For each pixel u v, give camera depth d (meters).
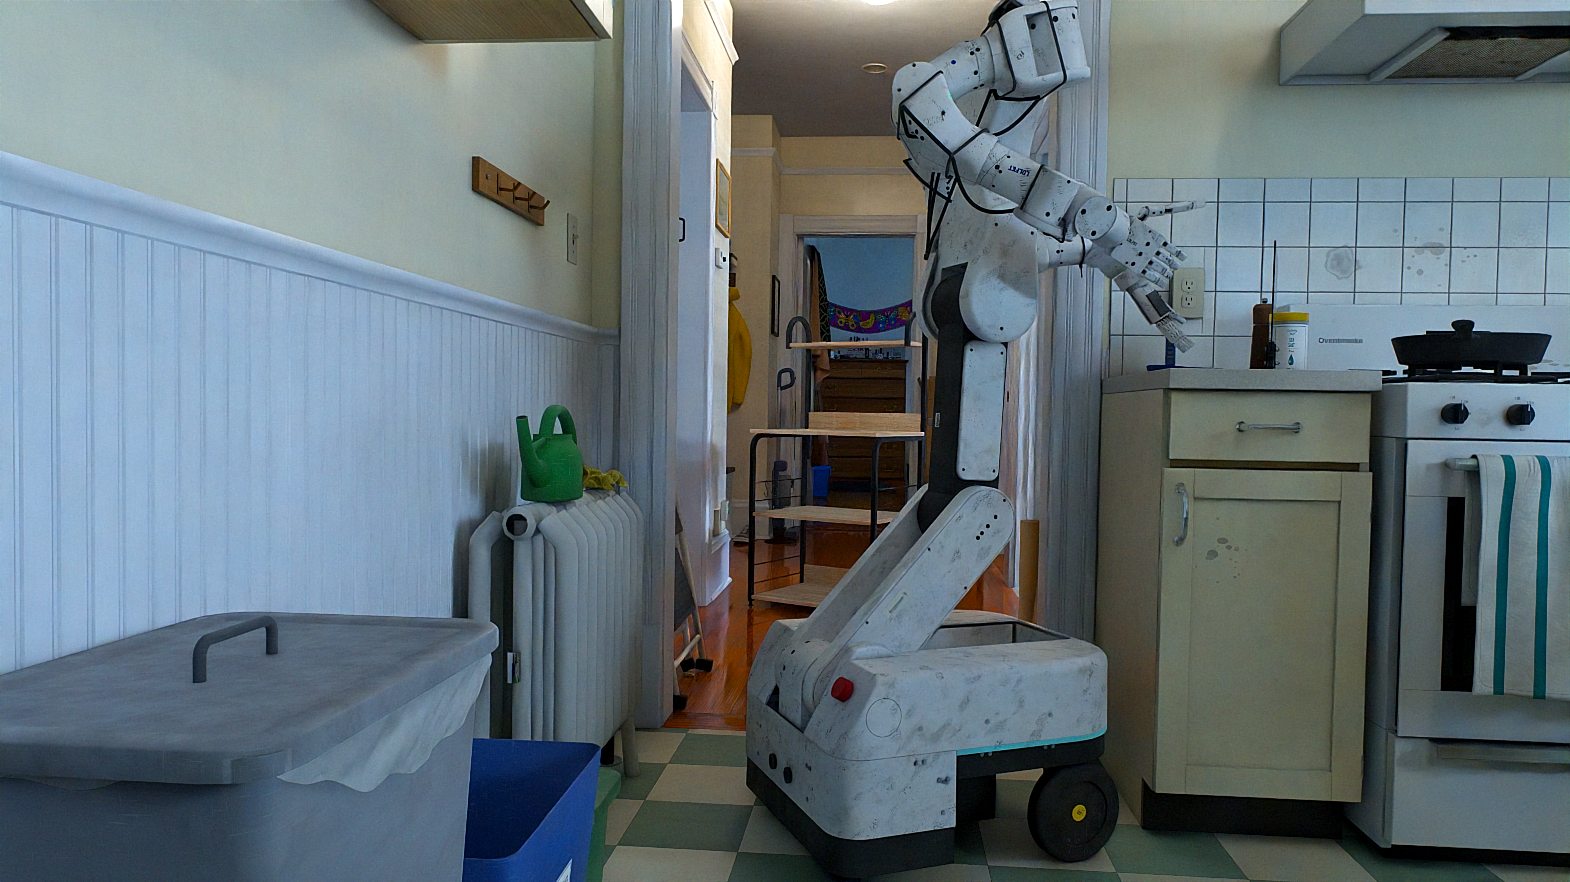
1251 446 1.942
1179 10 2.515
